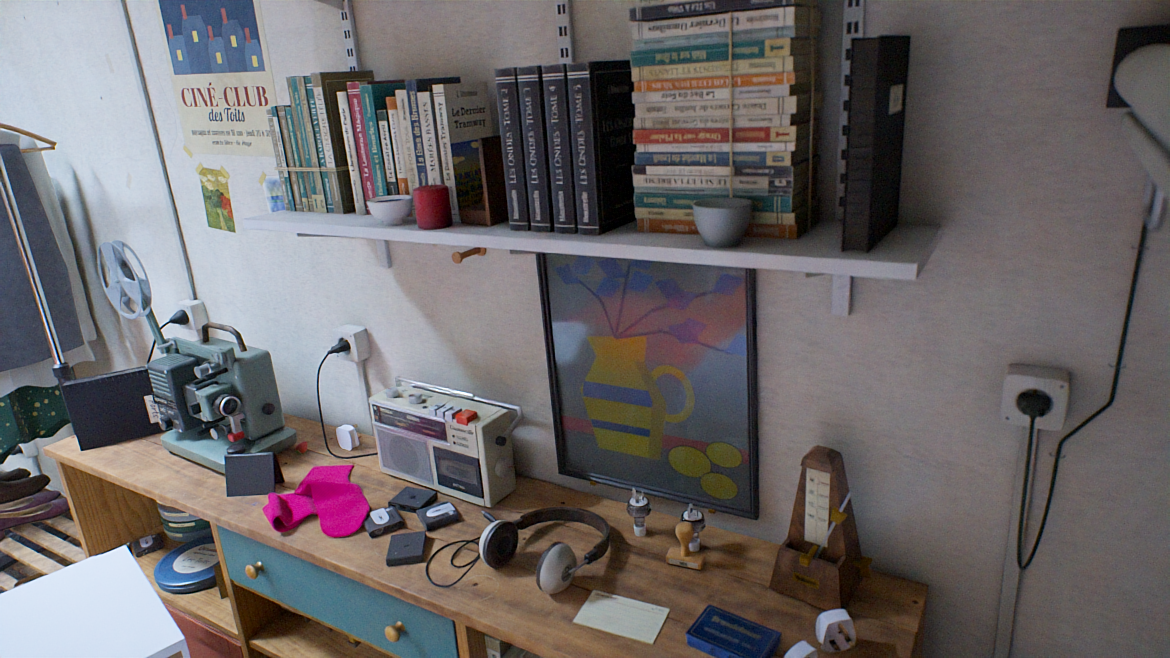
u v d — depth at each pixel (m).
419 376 1.601
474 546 1.289
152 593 1.404
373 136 1.271
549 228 1.082
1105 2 0.832
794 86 0.903
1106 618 1.026
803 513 1.106
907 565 1.152
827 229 0.988
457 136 1.195
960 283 0.992
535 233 1.086
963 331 1.008
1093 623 1.036
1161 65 0.526
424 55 1.337
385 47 1.378
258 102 1.601
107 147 1.958
